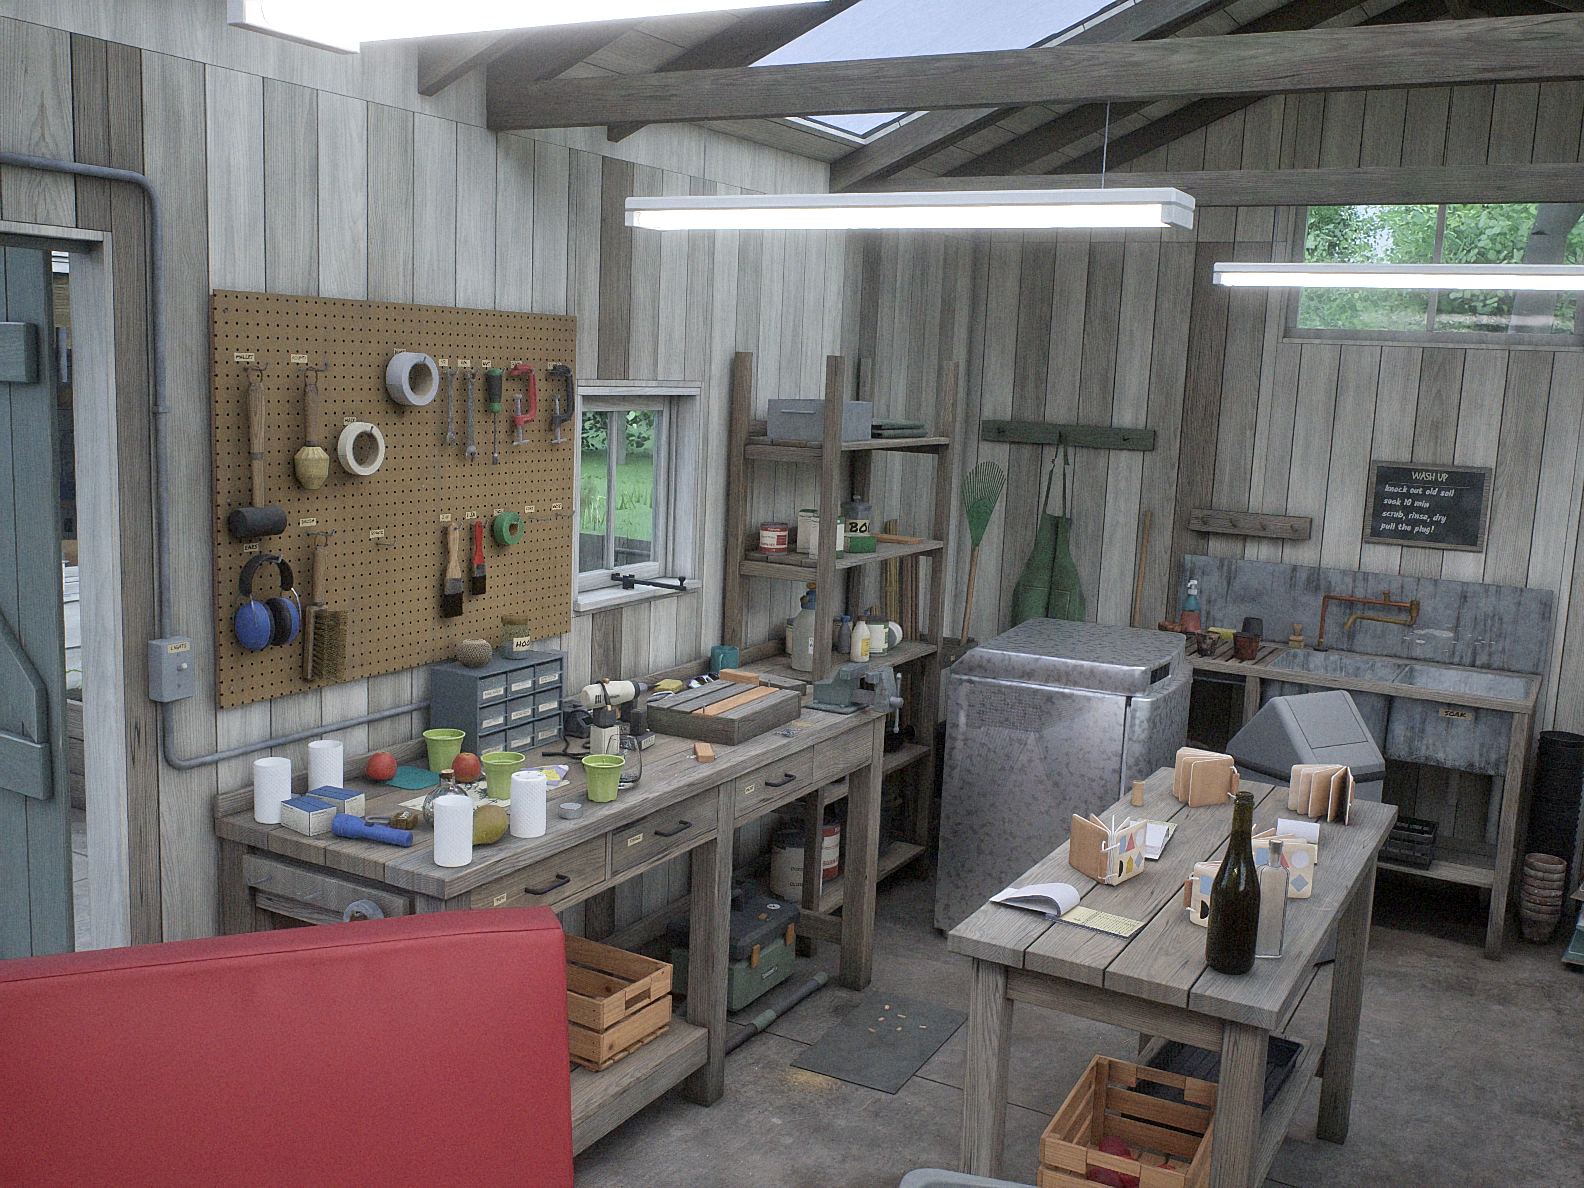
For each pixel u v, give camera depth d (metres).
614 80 3.332
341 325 3.171
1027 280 6.046
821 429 4.527
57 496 2.814
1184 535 5.853
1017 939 2.668
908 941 4.846
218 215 2.899
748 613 4.856
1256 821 3.442
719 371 4.536
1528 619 5.255
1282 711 4.721
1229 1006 2.450
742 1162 3.473
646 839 3.336
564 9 1.280
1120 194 2.758
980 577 6.295
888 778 5.766
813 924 4.517
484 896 2.863
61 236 2.619
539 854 2.967
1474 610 5.337
